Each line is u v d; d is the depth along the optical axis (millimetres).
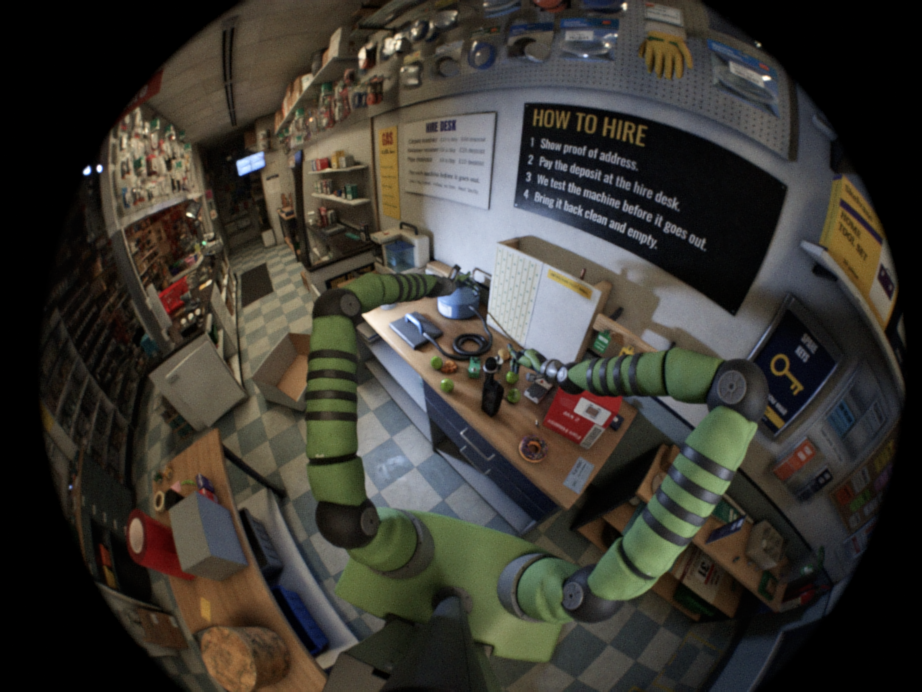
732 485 748
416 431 1919
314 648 673
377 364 2249
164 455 1328
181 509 456
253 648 252
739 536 626
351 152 1778
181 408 1389
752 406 202
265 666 229
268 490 1292
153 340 1092
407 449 1813
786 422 480
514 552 529
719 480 219
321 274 1929
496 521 1494
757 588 390
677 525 240
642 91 386
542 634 379
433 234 1593
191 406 1374
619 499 1021
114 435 941
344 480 382
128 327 1639
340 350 437
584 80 482
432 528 563
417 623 394
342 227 2484
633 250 778
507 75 633
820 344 305
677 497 254
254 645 267
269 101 1936
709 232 531
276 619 449
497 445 946
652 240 704
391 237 1580
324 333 431
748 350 574
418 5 398
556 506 880
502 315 1311
